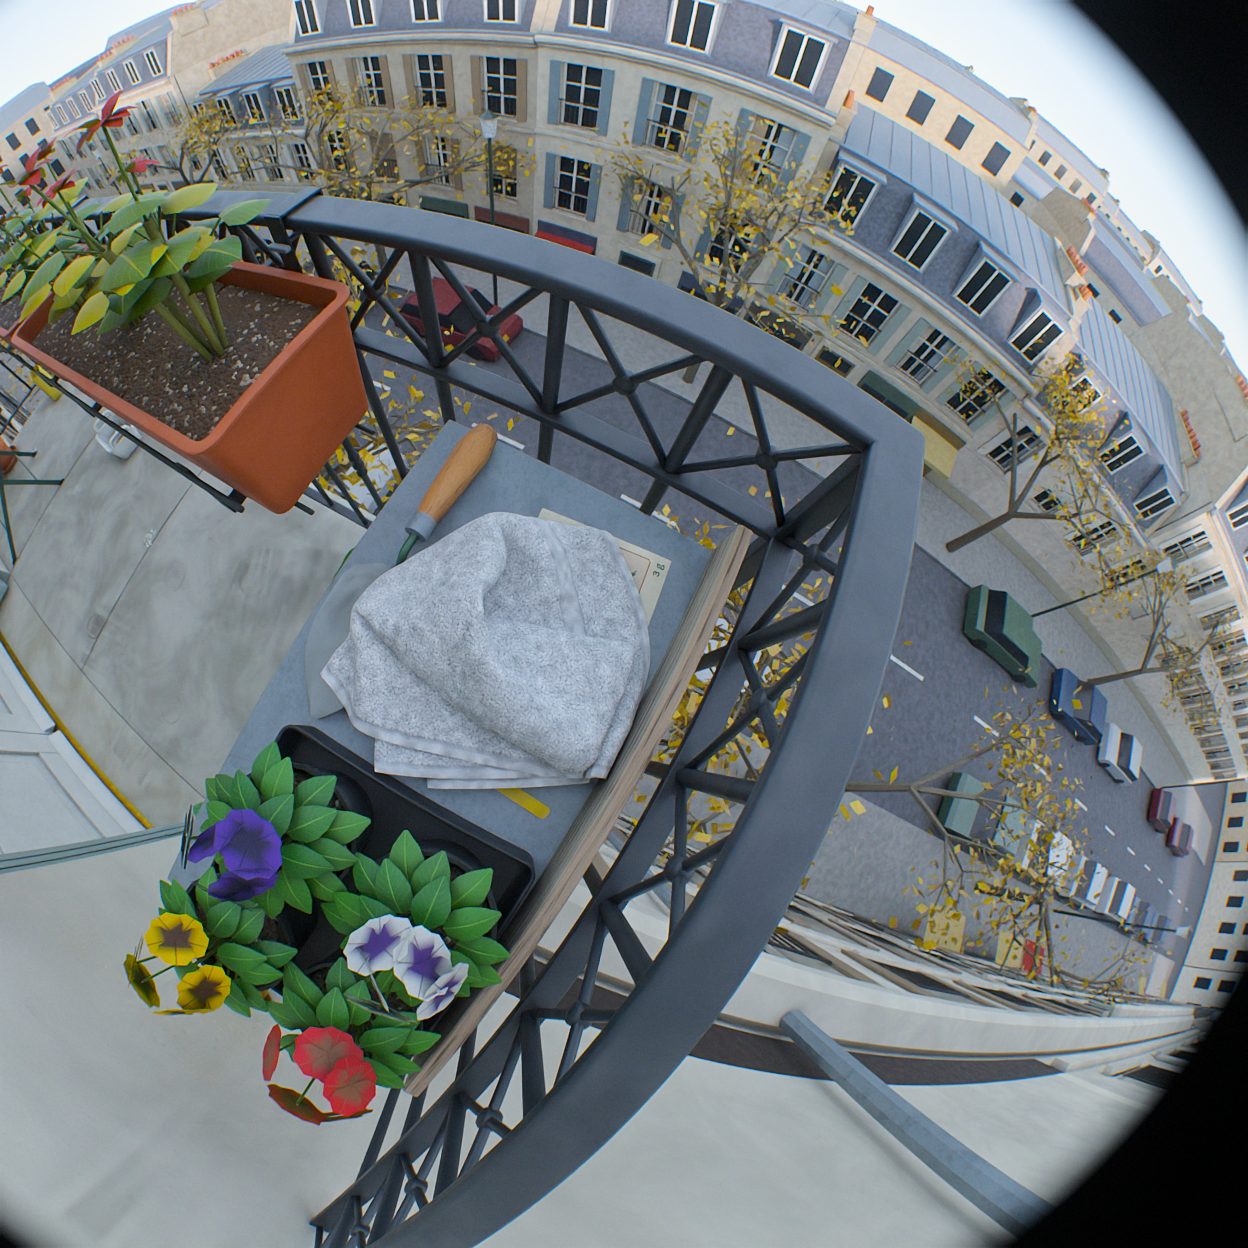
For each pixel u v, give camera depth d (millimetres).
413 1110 286
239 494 429
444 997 186
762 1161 429
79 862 529
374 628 338
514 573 384
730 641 346
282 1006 216
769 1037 1097
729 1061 883
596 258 250
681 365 275
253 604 1226
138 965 183
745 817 172
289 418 342
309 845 245
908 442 217
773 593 353
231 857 187
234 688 1164
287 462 373
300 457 387
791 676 240
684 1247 213
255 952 220
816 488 310
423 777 361
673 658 347
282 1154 262
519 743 316
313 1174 251
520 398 401
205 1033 396
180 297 353
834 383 226
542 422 402
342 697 360
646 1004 147
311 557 1261
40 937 334
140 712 1139
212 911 226
